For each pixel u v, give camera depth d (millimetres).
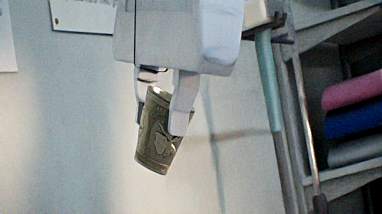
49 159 1434
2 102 1343
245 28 2379
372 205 3258
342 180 2483
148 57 794
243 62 2321
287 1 2154
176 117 764
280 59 2542
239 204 2134
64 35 1540
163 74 1874
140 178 1705
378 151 2454
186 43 727
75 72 1553
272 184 2366
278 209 2377
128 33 840
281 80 2542
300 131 2667
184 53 728
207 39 704
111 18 1698
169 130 763
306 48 2521
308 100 2796
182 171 1878
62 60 1521
